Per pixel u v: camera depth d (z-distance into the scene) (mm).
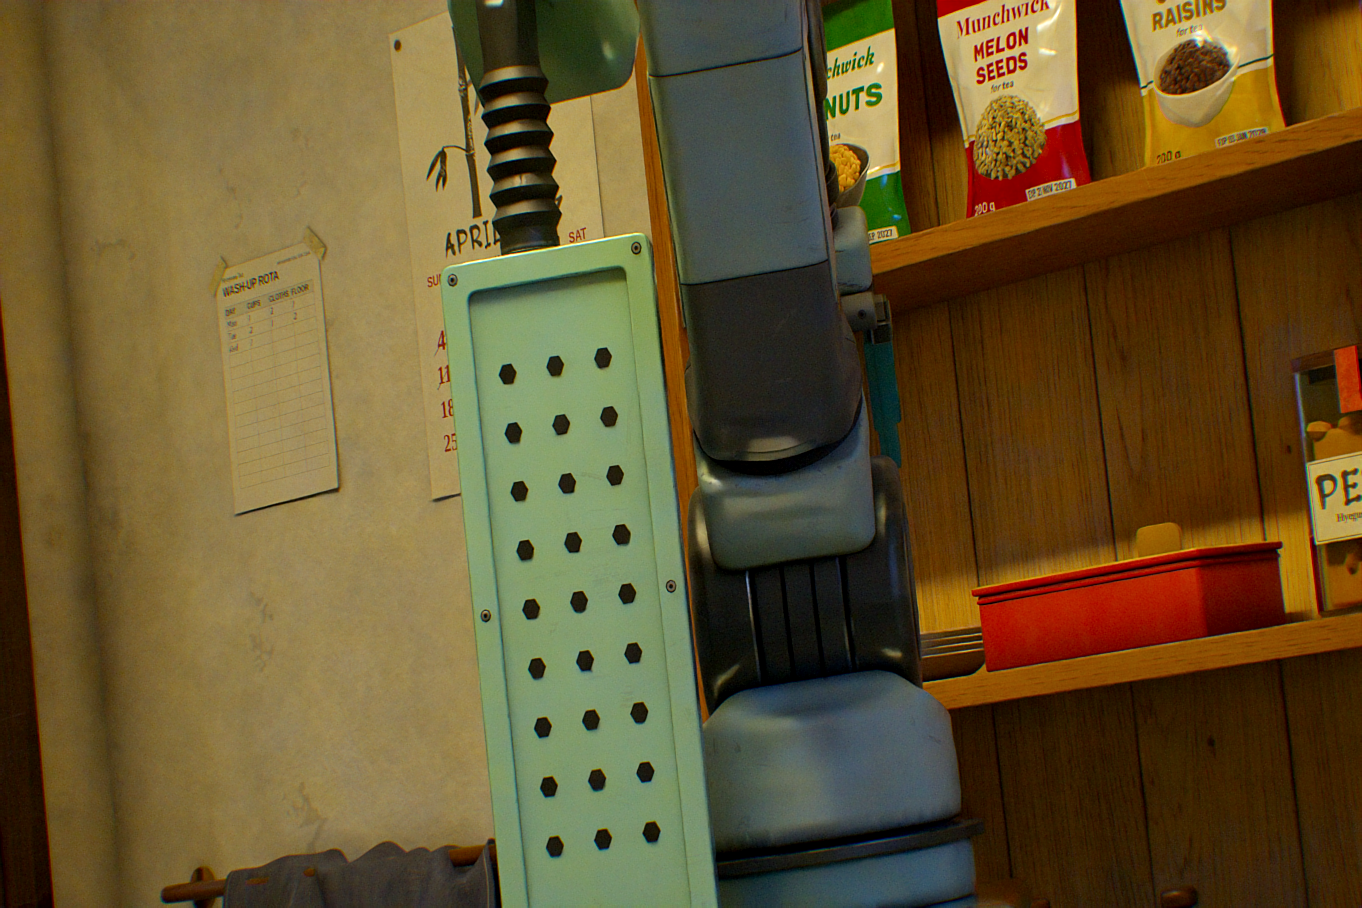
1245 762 2392
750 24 1400
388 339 3070
